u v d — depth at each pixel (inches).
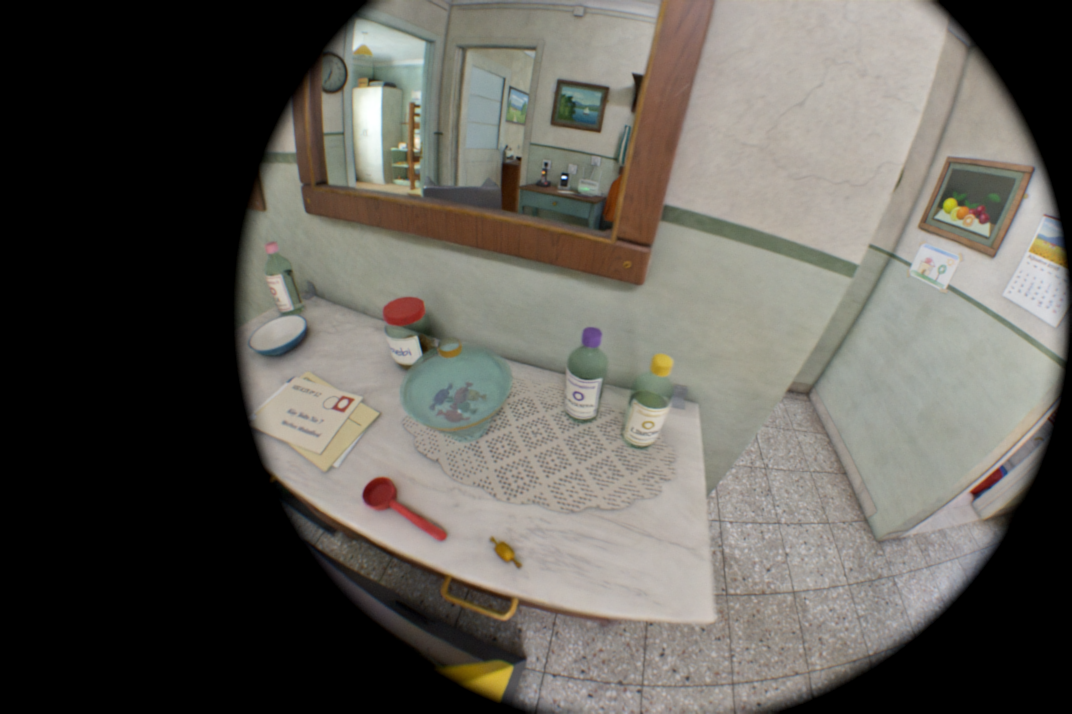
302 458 9.00
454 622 21.10
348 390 13.39
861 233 14.55
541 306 18.16
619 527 12.28
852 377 61.80
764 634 26.65
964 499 48.67
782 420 66.17
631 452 16.19
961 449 31.14
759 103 11.91
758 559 36.54
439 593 23.19
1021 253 26.74
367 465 10.52
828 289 16.41
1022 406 23.53
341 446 10.43
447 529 9.80
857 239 14.74
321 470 9.12
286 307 15.16
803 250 15.34
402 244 16.40
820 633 26.41
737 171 13.61
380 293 18.49
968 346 34.54
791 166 13.24
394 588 21.30
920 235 48.26
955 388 35.33
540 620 24.56
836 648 24.26
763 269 16.10
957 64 34.21
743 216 14.72
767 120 12.27
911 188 48.72
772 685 20.66
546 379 19.68
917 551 37.46
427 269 17.26
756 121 12.34
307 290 18.94
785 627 27.46
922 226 47.13
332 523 20.40
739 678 21.60
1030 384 23.09
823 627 27.15
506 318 18.81
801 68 10.84
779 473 52.19
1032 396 22.42
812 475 52.77
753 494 47.17
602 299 17.66
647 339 18.94
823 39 9.98
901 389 46.85
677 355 19.45
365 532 8.11
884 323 55.37
